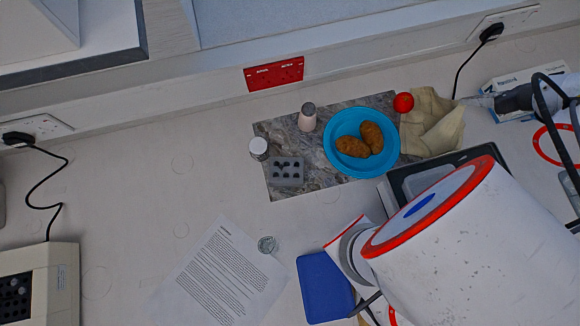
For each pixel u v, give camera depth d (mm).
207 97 738
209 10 687
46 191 827
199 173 841
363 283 518
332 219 800
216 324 722
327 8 687
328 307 685
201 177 837
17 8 186
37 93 627
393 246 175
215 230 791
